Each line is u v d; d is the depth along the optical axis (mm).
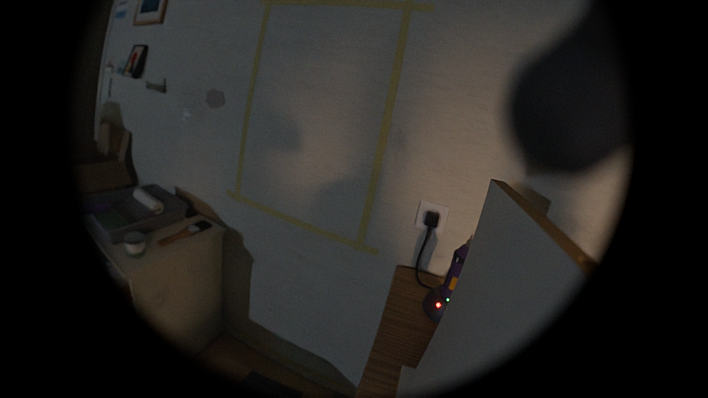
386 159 689
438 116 642
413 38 660
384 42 687
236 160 868
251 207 850
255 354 845
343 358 742
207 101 915
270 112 815
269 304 841
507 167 584
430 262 649
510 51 577
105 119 1240
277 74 804
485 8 594
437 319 442
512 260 158
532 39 556
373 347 368
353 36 717
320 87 753
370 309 708
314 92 760
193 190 958
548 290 100
